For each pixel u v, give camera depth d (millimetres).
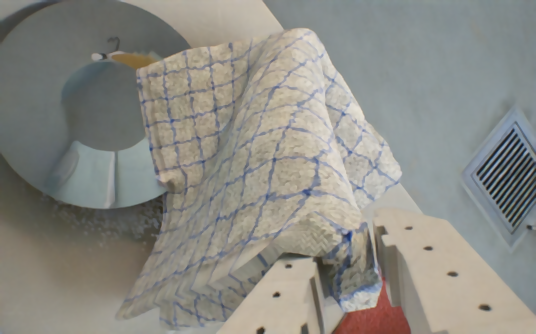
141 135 289
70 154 269
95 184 271
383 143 304
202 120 282
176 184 279
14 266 261
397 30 1467
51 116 266
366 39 1418
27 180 252
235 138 182
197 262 148
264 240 105
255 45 278
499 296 65
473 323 61
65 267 272
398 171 258
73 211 274
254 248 105
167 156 281
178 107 282
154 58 287
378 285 101
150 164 285
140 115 288
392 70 1459
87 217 277
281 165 131
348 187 124
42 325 267
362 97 1412
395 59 1464
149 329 292
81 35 269
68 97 271
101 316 280
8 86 251
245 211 132
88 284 277
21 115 255
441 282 72
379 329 362
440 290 70
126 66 285
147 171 284
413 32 1493
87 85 276
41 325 267
